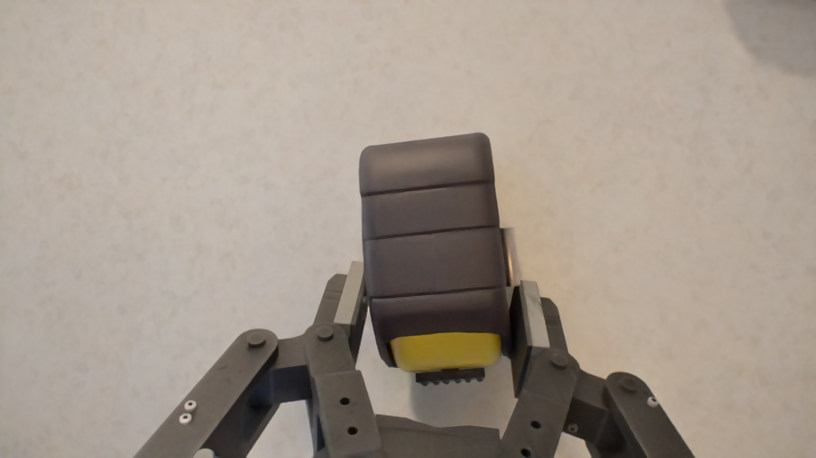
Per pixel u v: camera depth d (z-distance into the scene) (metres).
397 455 0.132
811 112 0.238
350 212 0.261
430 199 0.173
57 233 0.277
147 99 0.273
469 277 0.171
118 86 0.275
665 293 0.244
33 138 0.280
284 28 0.266
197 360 0.268
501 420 0.251
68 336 0.276
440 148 0.177
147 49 0.273
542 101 0.251
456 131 0.256
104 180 0.275
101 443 0.273
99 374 0.274
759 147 0.241
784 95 0.240
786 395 0.238
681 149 0.244
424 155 0.176
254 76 0.267
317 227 0.262
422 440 0.136
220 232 0.268
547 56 0.252
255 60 0.267
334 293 0.190
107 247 0.274
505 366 0.251
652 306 0.245
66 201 0.277
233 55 0.268
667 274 0.244
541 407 0.140
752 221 0.241
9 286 0.280
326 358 0.156
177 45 0.272
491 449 0.135
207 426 0.133
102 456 0.273
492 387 0.252
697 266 0.243
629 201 0.247
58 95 0.279
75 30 0.278
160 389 0.270
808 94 0.239
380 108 0.260
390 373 0.257
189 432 0.131
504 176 0.253
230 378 0.147
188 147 0.270
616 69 0.248
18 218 0.280
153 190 0.272
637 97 0.247
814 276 0.237
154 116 0.272
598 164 0.248
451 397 0.254
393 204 0.174
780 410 0.238
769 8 0.241
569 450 0.248
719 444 0.241
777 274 0.239
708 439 0.241
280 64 0.266
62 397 0.276
